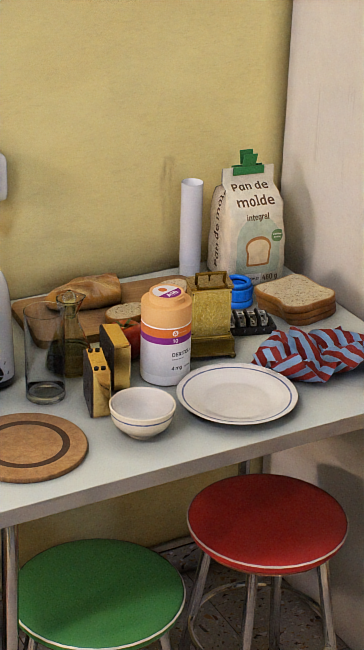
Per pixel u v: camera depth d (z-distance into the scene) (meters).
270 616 2.596
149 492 2.774
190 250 2.464
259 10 2.416
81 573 2.167
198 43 2.383
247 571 2.227
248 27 2.420
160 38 2.342
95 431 2.005
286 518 2.319
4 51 2.212
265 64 2.470
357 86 2.299
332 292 2.366
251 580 2.261
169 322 2.078
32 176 2.334
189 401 2.058
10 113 2.264
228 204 2.397
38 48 2.239
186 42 2.371
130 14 2.295
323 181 2.450
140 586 2.141
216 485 2.409
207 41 2.391
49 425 1.997
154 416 2.023
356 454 2.534
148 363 2.121
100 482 1.884
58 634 2.038
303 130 2.476
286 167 2.554
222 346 2.208
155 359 2.110
